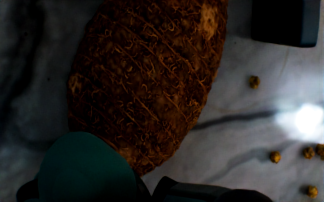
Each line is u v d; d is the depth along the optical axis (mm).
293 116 437
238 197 140
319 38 437
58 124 385
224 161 424
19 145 379
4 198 379
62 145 175
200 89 341
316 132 444
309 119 441
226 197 141
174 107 333
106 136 334
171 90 330
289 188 442
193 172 417
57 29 379
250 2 417
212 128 418
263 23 404
